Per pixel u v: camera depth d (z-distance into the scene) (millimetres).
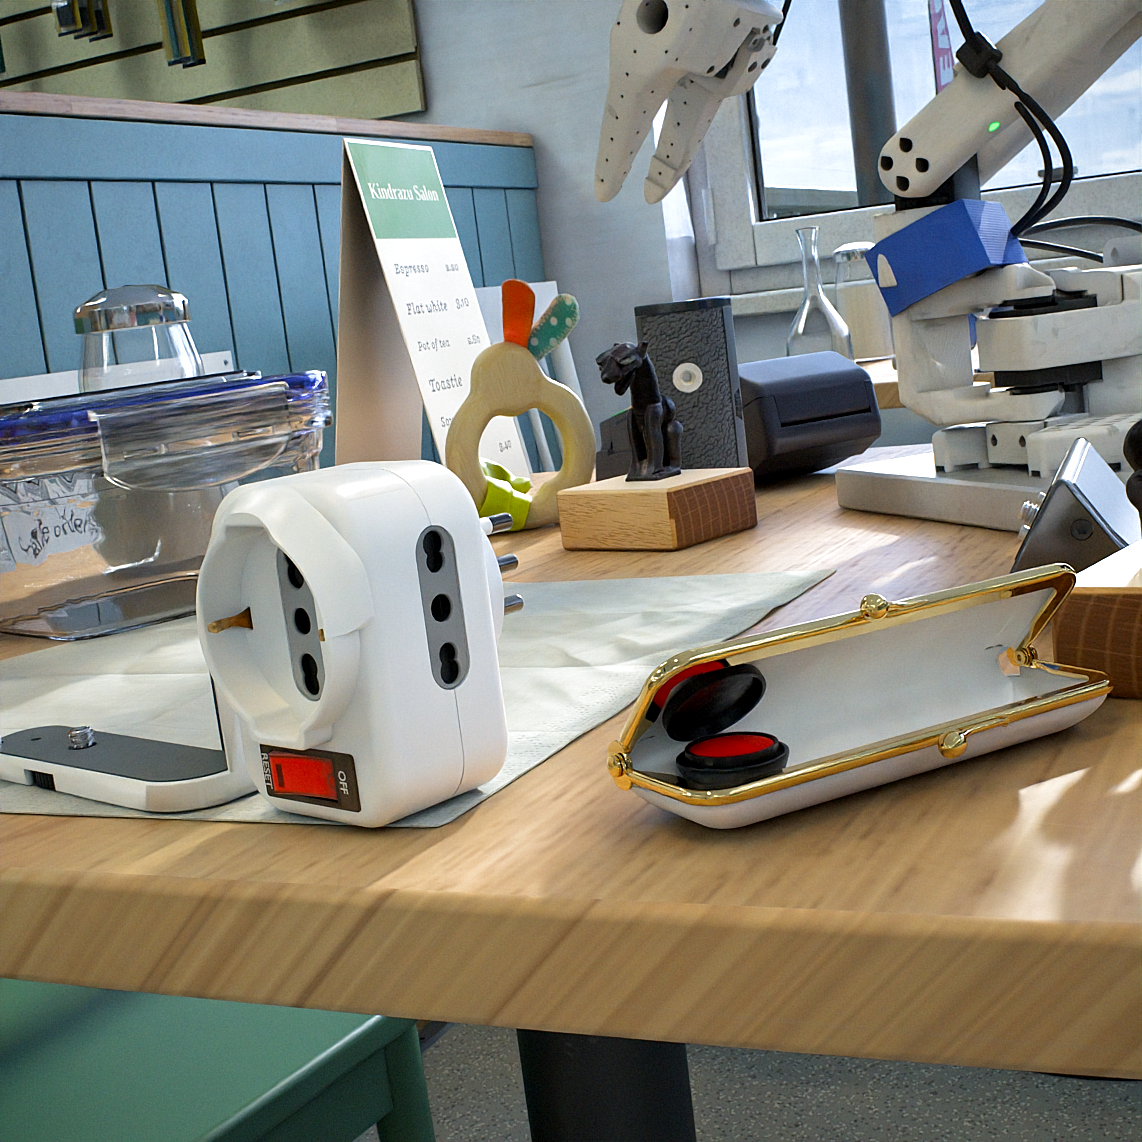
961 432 659
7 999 1050
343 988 307
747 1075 1817
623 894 284
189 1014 993
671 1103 684
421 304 888
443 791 339
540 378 769
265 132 1861
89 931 332
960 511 634
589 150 2419
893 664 352
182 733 440
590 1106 673
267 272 1866
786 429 810
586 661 470
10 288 1513
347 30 2525
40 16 2765
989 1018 255
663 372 727
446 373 896
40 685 531
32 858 347
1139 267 644
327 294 1977
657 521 661
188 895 319
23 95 1526
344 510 320
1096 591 365
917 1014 259
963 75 602
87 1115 872
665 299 2415
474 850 318
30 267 1542
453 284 931
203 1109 864
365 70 2526
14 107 1515
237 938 316
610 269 2442
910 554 587
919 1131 1650
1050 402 636
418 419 978
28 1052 963
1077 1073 251
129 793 371
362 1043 944
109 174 1628
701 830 313
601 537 683
